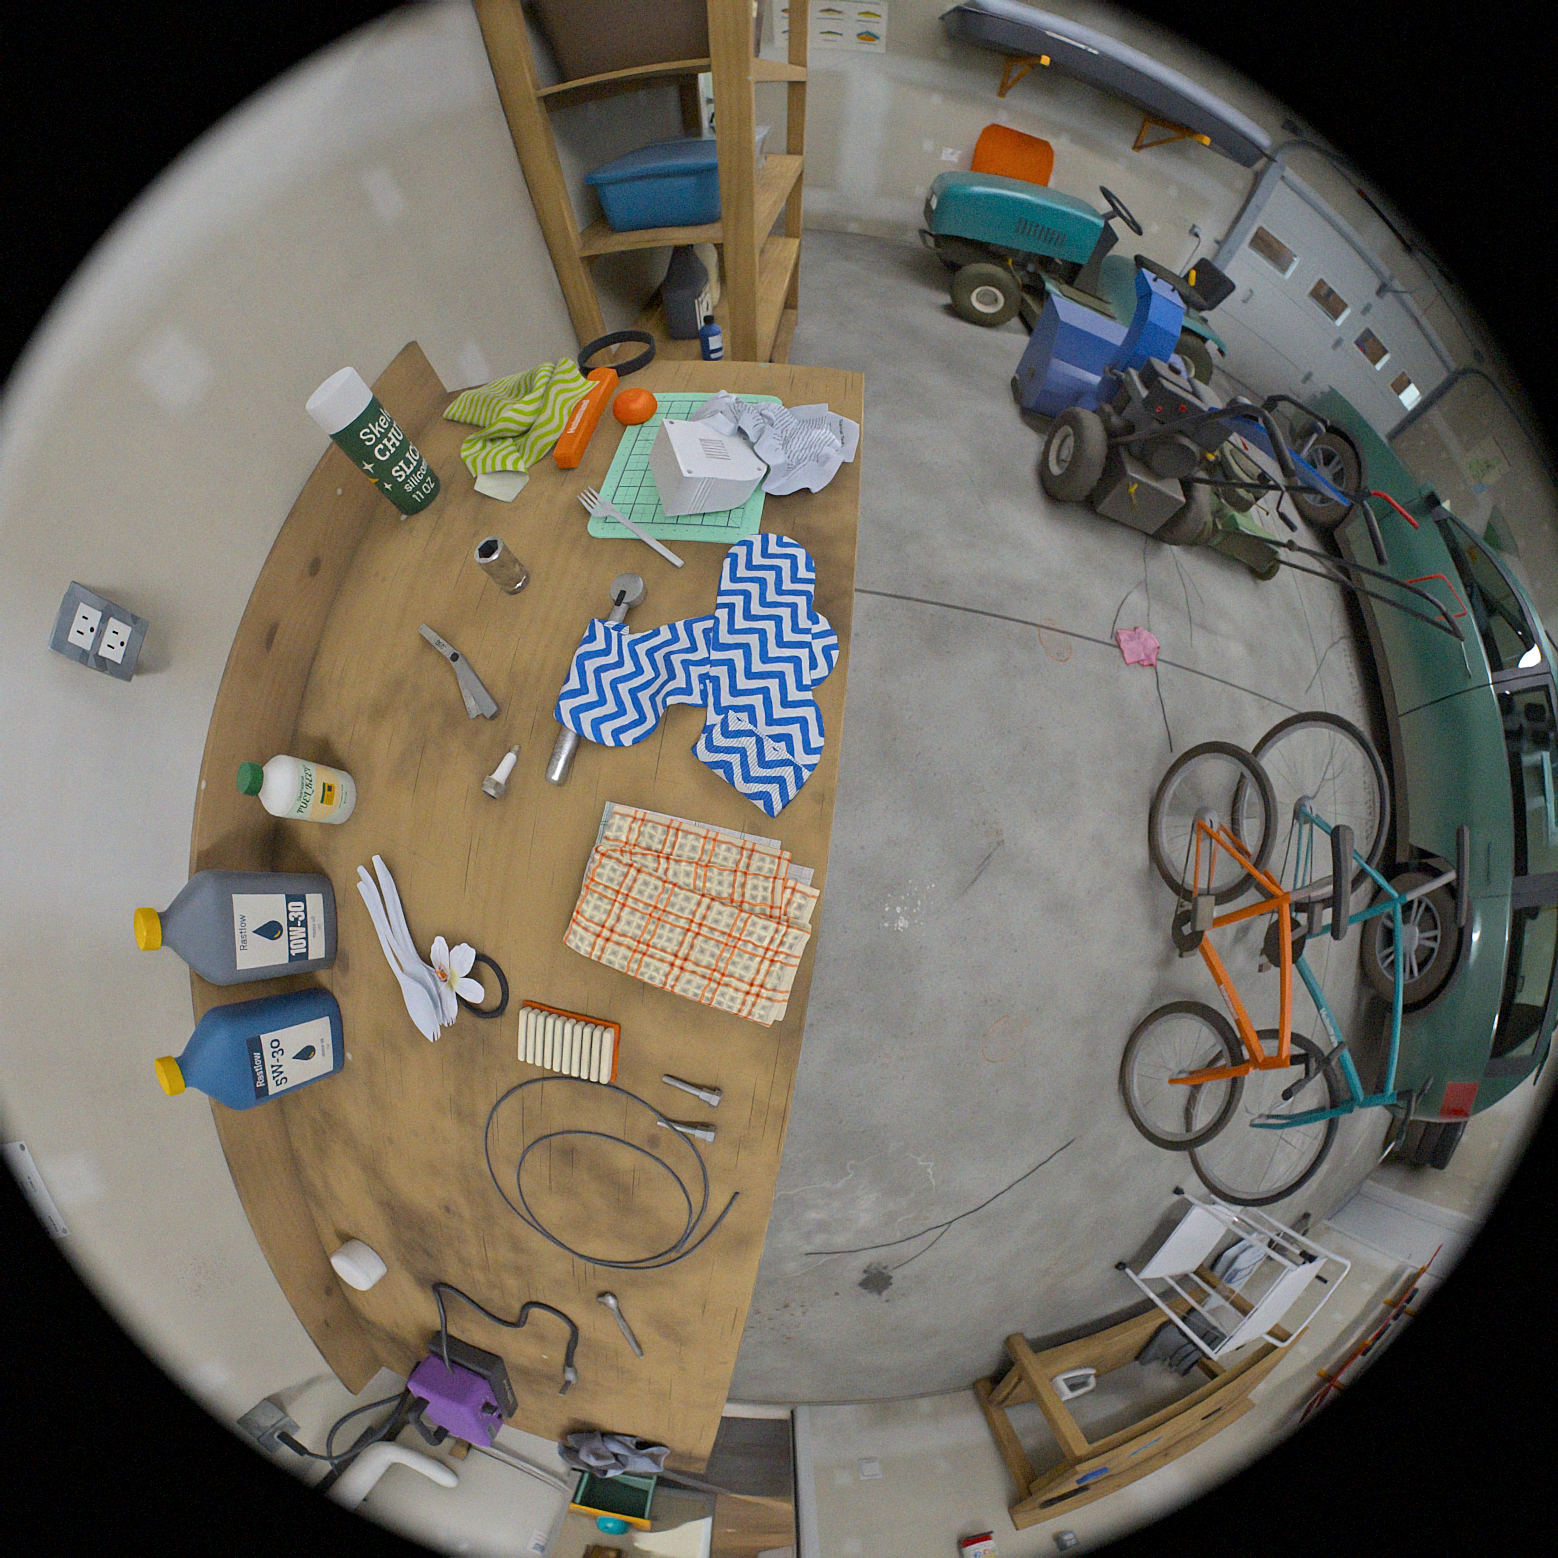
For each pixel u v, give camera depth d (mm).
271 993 361
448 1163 335
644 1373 272
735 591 431
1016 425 1568
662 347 1024
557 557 445
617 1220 329
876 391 1589
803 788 402
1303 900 893
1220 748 1004
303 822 399
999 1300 954
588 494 441
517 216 430
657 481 417
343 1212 304
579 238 562
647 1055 363
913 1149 1118
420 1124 342
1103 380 1162
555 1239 319
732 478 391
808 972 376
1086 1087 1131
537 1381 252
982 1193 1074
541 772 406
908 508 1471
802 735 407
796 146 742
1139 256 1116
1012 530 1460
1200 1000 1160
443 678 424
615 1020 369
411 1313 268
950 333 1700
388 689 424
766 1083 359
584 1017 365
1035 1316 911
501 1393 210
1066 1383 567
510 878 390
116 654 149
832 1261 1037
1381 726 1333
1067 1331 861
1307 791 1281
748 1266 318
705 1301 307
